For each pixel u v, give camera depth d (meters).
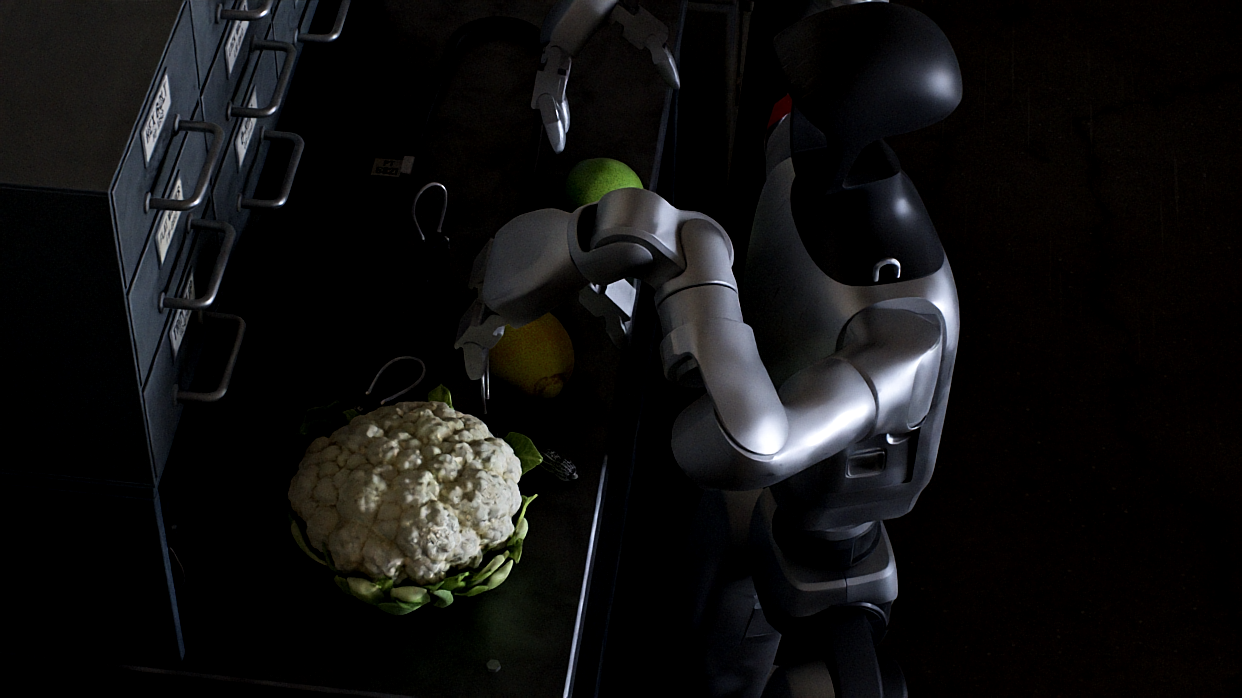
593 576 3.043
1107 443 3.480
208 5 1.928
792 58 1.952
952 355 2.080
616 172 2.359
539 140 2.486
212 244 2.015
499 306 1.949
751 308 2.151
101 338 1.808
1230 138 3.932
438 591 2.024
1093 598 3.290
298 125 2.515
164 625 2.020
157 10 1.850
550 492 2.185
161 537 1.950
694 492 3.410
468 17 2.638
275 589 2.107
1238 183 3.858
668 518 3.377
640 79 2.571
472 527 2.040
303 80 2.564
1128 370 3.578
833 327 2.035
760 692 2.628
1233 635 3.249
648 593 3.288
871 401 1.933
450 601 2.044
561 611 2.095
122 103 1.776
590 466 2.207
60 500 1.933
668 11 2.649
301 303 2.341
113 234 1.738
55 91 1.785
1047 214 3.802
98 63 1.807
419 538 2.012
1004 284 3.696
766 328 2.118
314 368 2.284
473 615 2.091
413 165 2.463
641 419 3.250
